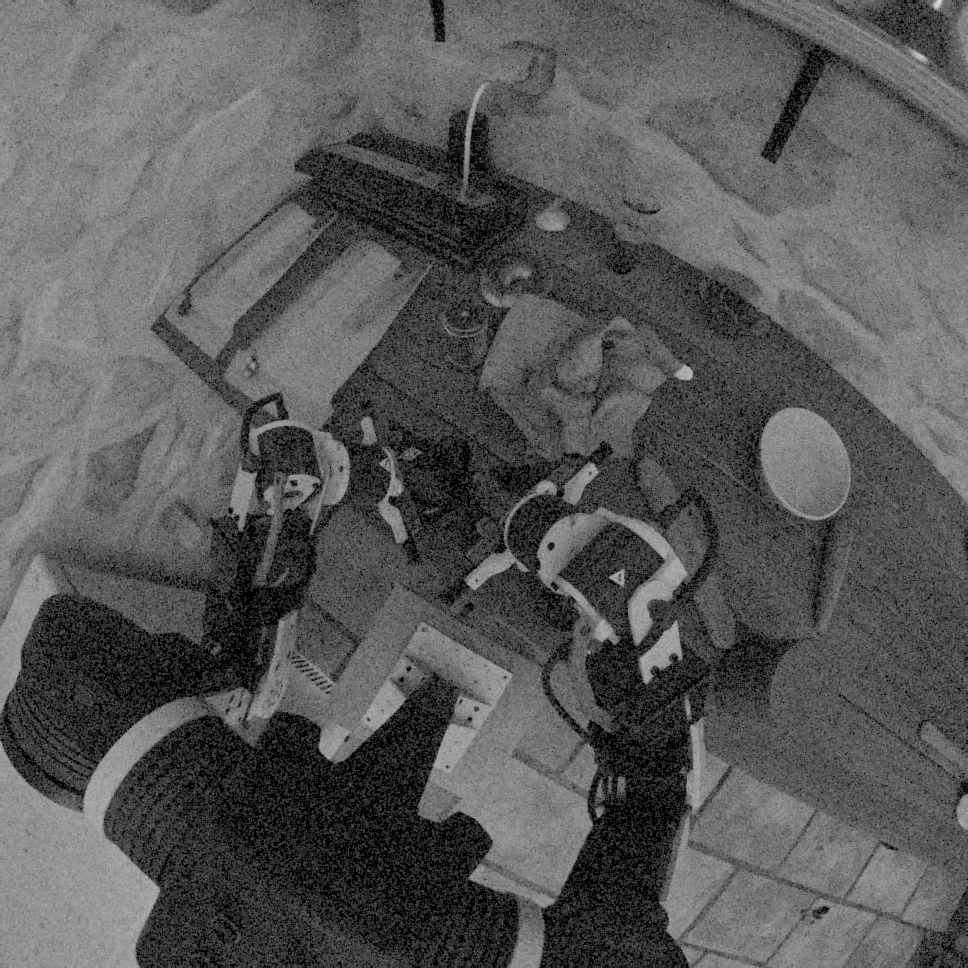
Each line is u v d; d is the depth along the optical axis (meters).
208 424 0.909
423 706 0.525
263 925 0.087
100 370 0.568
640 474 0.515
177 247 0.577
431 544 0.509
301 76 0.527
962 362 0.396
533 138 0.613
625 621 0.232
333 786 0.180
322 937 0.088
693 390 0.576
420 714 0.489
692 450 0.553
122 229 0.460
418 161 0.612
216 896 0.089
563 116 0.544
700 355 0.594
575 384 0.541
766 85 0.327
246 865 0.096
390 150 0.625
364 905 0.104
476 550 0.350
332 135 0.689
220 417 0.935
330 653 1.261
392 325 0.598
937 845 0.341
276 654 0.354
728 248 0.578
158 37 0.292
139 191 0.444
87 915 0.298
